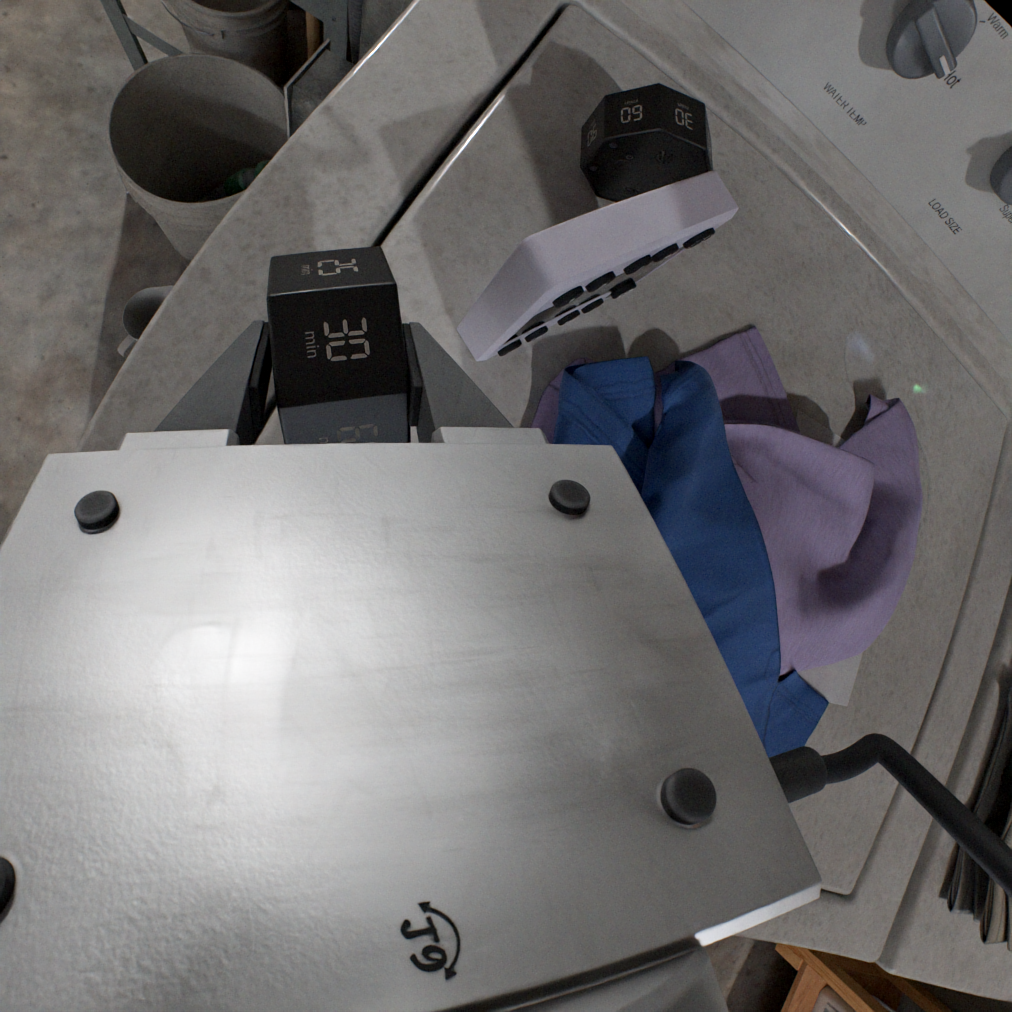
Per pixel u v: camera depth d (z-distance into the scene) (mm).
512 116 257
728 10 263
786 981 1536
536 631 62
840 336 326
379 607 61
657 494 242
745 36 271
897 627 345
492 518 74
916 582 352
